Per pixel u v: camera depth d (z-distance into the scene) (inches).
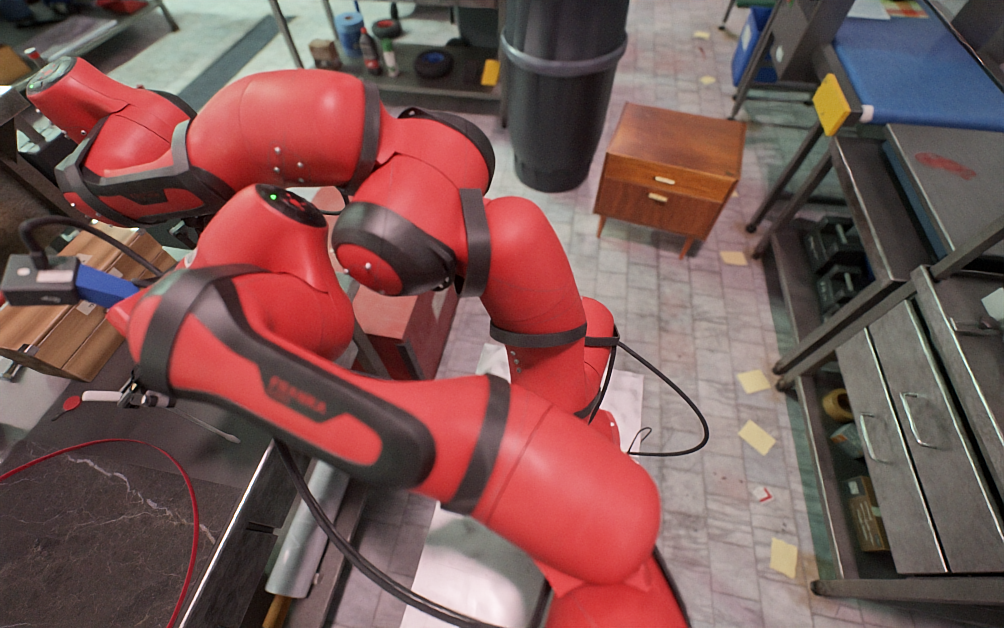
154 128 19.56
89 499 26.95
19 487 27.45
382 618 51.24
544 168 87.06
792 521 56.17
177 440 29.03
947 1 82.18
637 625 10.24
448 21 141.68
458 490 11.26
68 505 26.78
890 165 56.64
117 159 18.62
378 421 10.73
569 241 85.02
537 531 11.07
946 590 35.76
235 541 26.43
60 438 29.28
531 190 93.78
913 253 48.05
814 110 108.59
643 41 131.07
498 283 16.11
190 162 15.86
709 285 78.17
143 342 11.01
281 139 14.39
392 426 10.71
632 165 67.60
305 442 11.20
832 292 63.85
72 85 18.80
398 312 50.68
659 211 72.67
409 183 14.65
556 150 82.37
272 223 14.51
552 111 75.59
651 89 115.72
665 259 81.87
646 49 128.21
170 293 11.17
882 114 58.00
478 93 100.57
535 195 92.84
